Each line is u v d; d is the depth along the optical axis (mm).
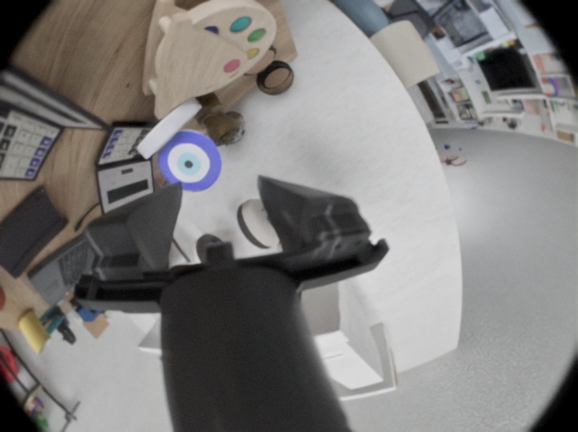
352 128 361
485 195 1223
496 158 1327
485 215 1096
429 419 378
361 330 384
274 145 409
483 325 570
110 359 794
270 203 124
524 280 453
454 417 279
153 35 76
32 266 103
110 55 65
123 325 1093
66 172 118
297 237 98
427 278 477
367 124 350
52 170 91
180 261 634
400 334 608
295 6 241
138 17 51
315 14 247
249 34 128
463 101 2014
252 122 393
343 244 80
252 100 370
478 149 1773
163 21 65
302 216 89
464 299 819
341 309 285
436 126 3750
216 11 76
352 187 416
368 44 263
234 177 458
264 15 105
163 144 186
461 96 1917
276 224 121
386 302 542
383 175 389
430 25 436
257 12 97
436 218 398
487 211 1098
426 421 379
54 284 192
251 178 452
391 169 379
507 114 1041
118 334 1002
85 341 681
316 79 328
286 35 205
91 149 140
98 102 98
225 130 256
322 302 319
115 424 385
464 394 350
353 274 92
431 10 771
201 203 508
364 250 98
